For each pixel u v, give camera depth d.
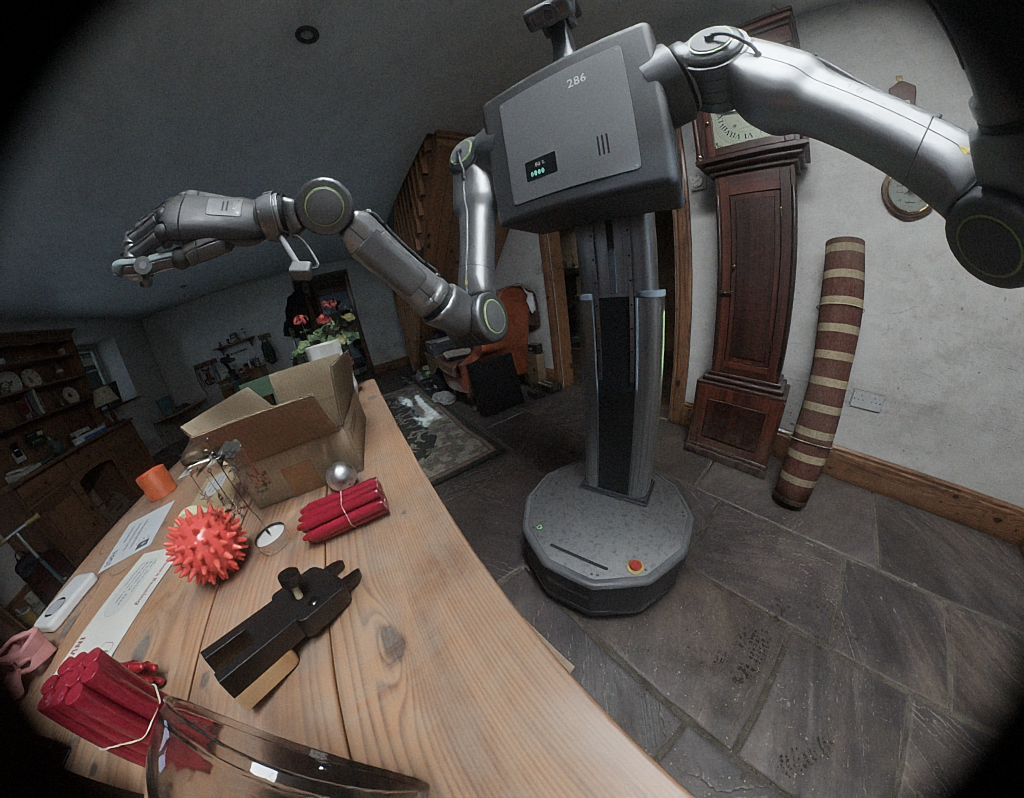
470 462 1.612
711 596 0.660
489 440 1.834
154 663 0.076
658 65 0.212
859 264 0.546
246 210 0.191
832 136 0.134
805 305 0.854
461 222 0.506
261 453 0.266
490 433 1.954
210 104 0.434
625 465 0.793
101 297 1.015
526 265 2.377
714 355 1.149
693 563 0.788
